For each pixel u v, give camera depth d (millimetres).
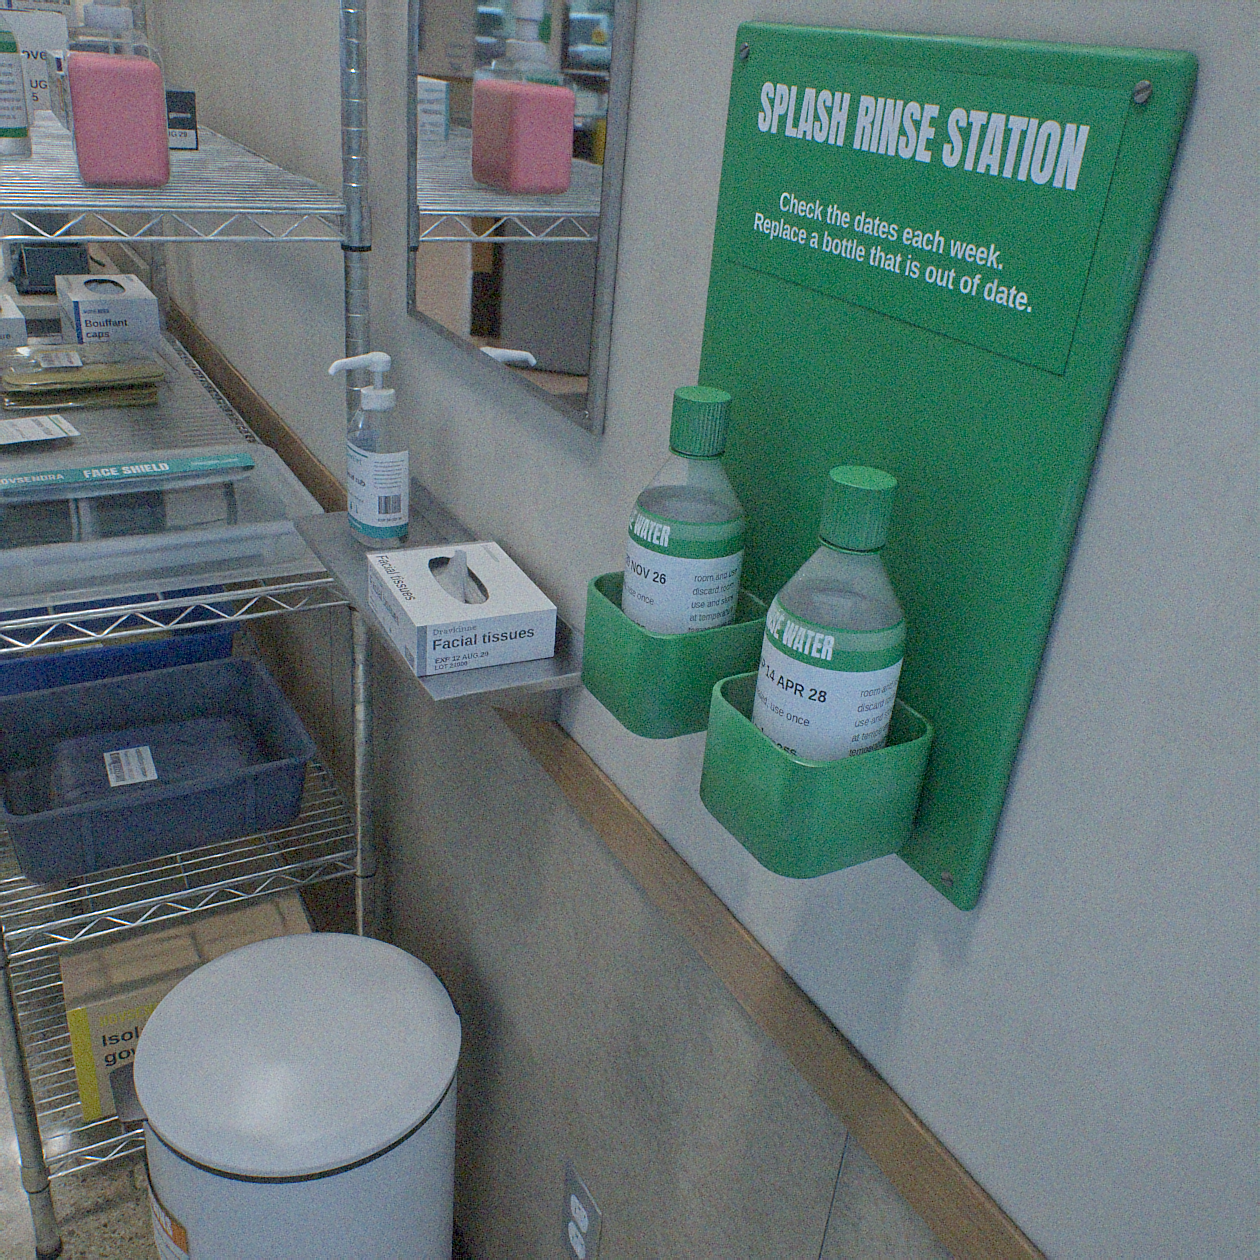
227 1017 1211
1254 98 434
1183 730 500
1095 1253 587
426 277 1138
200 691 1719
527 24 887
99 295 2009
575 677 985
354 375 1271
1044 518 532
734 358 719
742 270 699
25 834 1383
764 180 668
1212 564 477
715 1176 917
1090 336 496
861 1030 728
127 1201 1661
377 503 1149
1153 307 483
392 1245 1206
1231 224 449
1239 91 439
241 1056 1168
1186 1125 528
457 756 1289
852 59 594
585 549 955
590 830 1021
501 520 1094
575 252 875
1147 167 463
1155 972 531
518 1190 1326
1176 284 472
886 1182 726
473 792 1262
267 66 1537
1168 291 476
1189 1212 534
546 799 1094
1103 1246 582
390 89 1175
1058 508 524
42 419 1708
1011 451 542
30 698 1601
